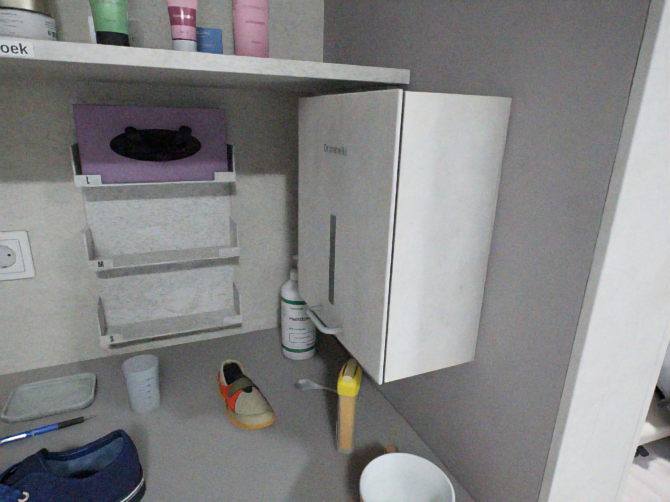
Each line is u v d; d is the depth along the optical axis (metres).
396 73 0.566
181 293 0.856
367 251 0.460
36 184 0.710
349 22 0.723
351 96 0.457
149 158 0.713
